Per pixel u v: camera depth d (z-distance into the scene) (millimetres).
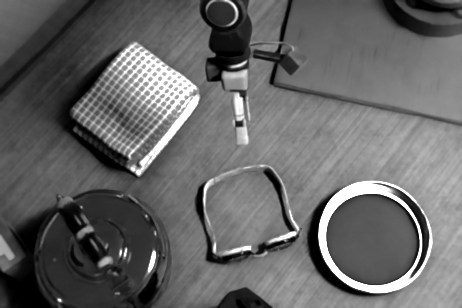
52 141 1380
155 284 1203
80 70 1420
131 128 1318
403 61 1408
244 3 970
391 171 1362
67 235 1206
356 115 1394
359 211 1337
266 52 1034
